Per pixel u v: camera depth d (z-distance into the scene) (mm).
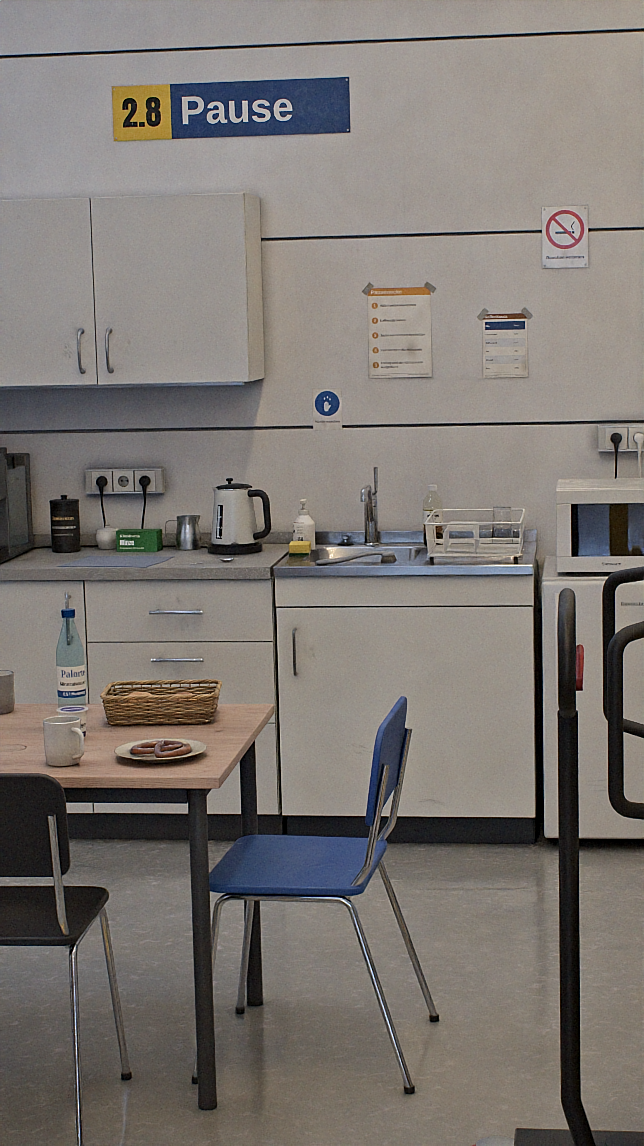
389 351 6585
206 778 4068
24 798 3884
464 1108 4189
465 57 6422
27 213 6352
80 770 4154
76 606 6221
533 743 6090
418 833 6249
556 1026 4647
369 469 6651
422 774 6148
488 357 6546
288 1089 4313
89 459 6769
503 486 6601
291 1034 4638
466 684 6091
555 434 6555
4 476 6343
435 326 6556
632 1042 4536
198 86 6542
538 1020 4689
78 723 4197
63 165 6639
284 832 6415
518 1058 4457
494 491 6607
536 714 6313
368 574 6062
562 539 6055
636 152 6396
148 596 6187
